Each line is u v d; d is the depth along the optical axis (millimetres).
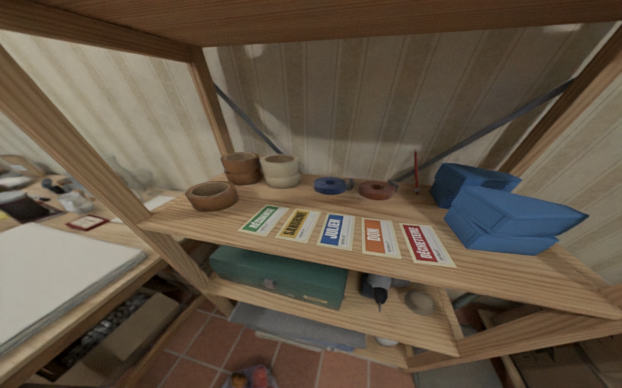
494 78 379
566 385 561
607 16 263
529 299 237
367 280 611
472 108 421
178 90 558
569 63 342
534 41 334
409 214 404
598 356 517
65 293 397
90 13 254
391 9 242
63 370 702
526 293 242
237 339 885
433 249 310
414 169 520
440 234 345
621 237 547
